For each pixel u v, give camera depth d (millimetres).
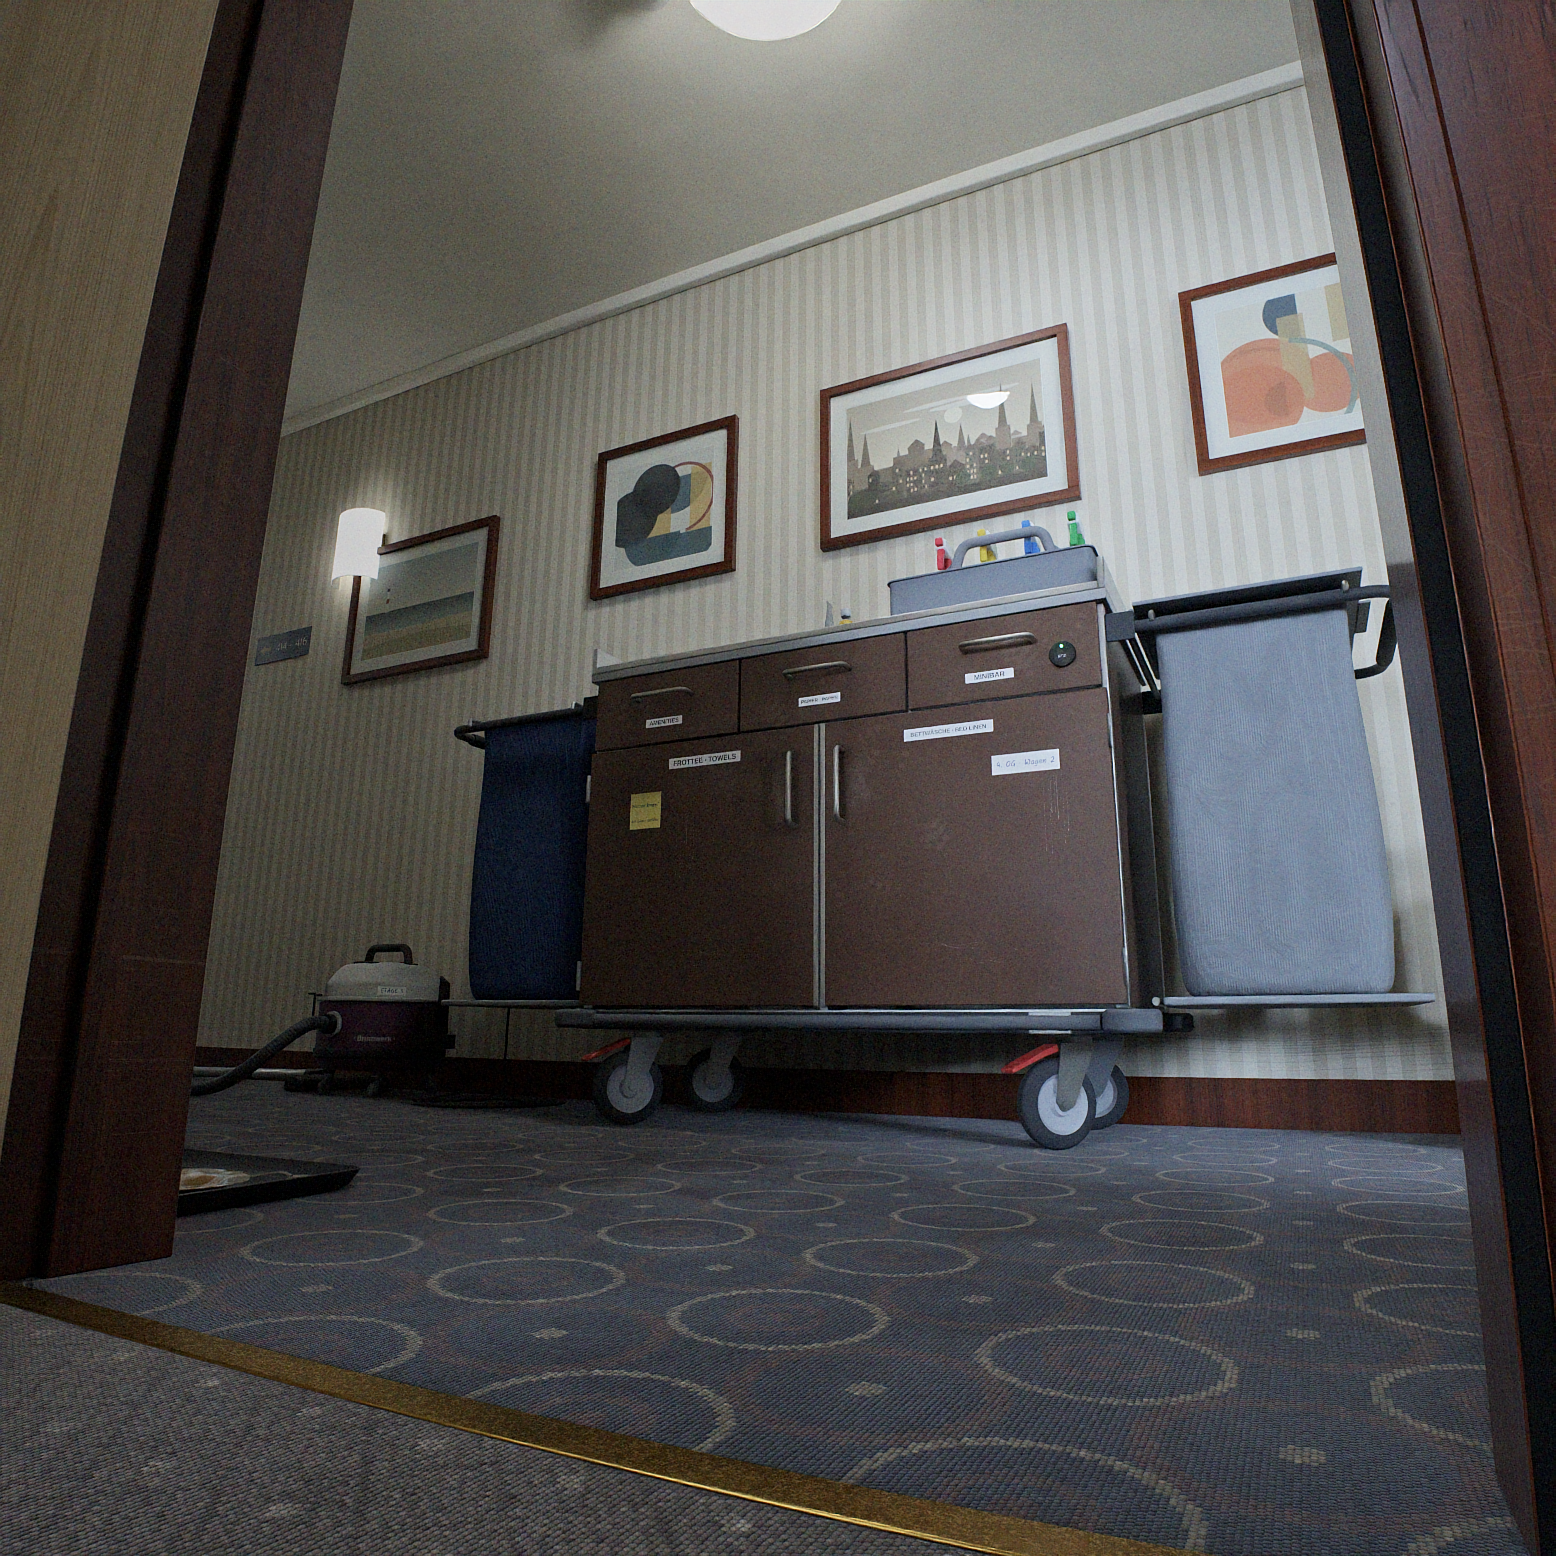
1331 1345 642
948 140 2768
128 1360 586
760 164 2857
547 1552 384
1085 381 2601
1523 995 386
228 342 987
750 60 2535
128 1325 647
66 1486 421
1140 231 2621
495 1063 2957
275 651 3833
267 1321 676
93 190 823
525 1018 2952
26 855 739
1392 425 465
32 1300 693
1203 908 1701
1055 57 2511
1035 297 2717
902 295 2911
